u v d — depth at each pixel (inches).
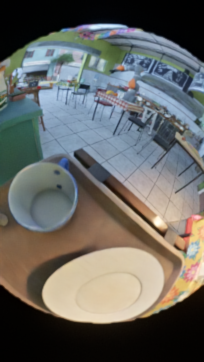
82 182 7.66
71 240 5.21
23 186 4.26
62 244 4.87
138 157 69.27
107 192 7.12
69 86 76.40
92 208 6.94
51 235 4.99
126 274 4.25
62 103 99.02
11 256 2.87
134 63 93.14
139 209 8.47
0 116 5.58
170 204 51.82
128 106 54.23
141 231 6.23
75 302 2.04
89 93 184.82
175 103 133.98
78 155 10.25
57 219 5.60
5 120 5.39
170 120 98.77
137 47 63.76
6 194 4.87
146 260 4.72
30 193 5.15
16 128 7.24
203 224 13.61
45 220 5.29
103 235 5.96
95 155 56.61
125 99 57.00
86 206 6.90
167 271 4.52
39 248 4.18
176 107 137.68
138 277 4.05
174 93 106.33
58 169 4.74
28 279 2.30
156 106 110.07
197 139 129.90
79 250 4.95
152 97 161.42
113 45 81.09
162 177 65.04
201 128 118.25
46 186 6.16
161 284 3.17
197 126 123.68
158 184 58.91
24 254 3.47
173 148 118.44
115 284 3.64
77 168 7.68
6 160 8.49
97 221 6.46
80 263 3.94
